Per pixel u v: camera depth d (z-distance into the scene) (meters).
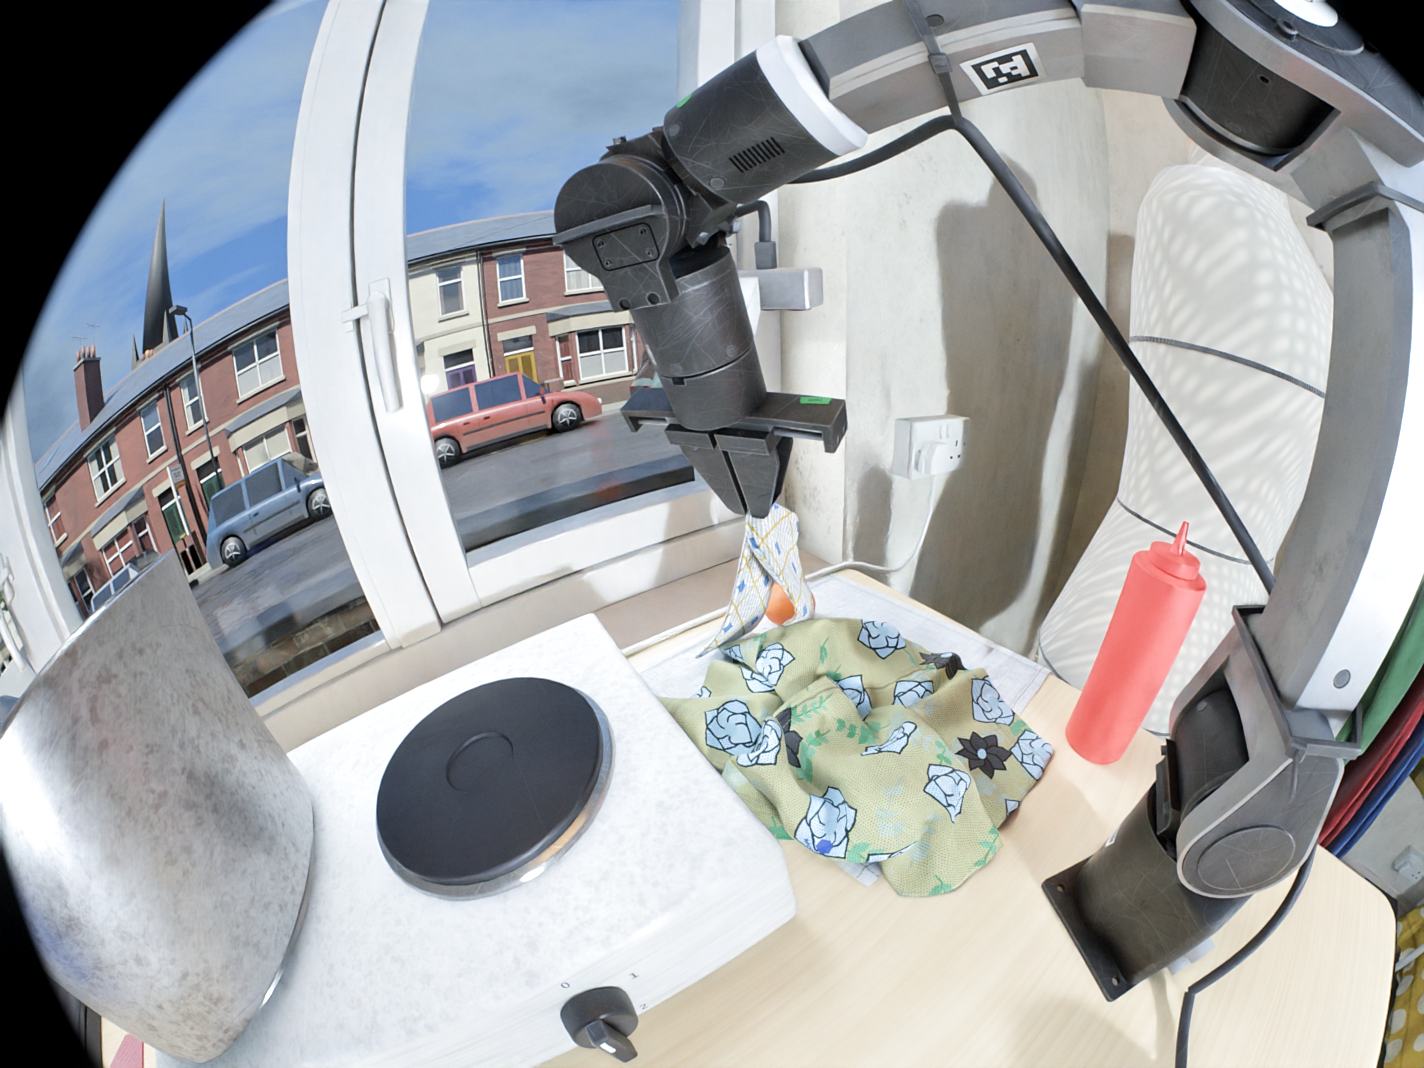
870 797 0.248
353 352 0.258
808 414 0.234
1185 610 0.220
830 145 0.101
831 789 0.277
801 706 0.320
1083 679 0.423
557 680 0.284
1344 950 0.116
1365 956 0.100
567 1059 0.151
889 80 0.072
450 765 0.209
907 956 0.207
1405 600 0.057
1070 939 0.200
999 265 0.584
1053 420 0.927
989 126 0.410
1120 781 0.289
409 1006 0.106
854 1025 0.177
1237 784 0.111
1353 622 0.073
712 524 0.667
